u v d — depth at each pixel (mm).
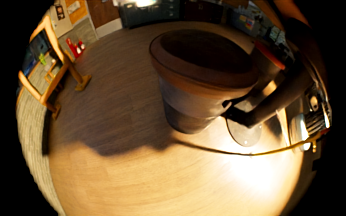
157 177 406
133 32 1542
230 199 297
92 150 445
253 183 320
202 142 503
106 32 1809
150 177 404
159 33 1348
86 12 779
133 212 262
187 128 422
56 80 353
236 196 299
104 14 1254
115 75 793
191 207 303
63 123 514
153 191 360
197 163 444
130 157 455
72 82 834
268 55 331
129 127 546
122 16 1612
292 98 163
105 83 747
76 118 557
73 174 297
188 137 519
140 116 584
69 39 872
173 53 169
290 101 178
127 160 444
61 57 339
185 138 517
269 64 367
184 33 231
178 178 404
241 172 384
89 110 601
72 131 490
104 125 544
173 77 164
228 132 524
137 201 315
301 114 304
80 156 401
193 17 1930
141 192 351
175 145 498
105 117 575
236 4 1770
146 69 811
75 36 1107
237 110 582
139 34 1402
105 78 784
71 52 1119
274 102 266
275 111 274
